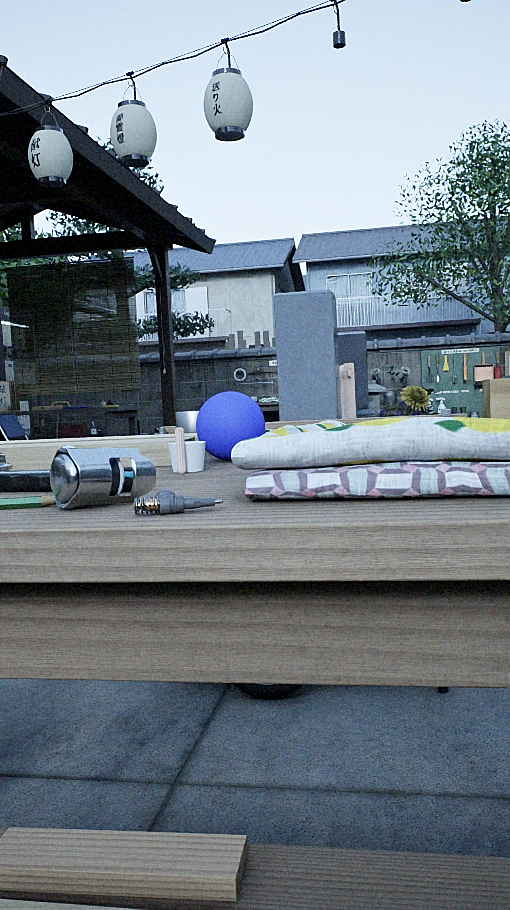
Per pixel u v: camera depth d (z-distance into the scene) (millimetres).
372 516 384
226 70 2630
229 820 1485
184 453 655
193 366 8902
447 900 836
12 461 776
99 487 458
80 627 448
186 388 8940
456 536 362
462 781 1588
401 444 430
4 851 922
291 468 464
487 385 869
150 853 903
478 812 1470
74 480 451
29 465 773
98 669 448
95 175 4859
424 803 1511
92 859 897
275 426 2209
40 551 401
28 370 6863
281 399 3084
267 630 428
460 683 411
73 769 1725
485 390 888
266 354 8668
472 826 1424
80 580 399
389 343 8417
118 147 2841
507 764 1650
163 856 896
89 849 918
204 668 436
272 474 451
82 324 6735
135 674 444
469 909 820
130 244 6546
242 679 433
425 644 413
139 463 472
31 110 3411
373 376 8462
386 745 1766
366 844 1384
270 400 8546
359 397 6353
